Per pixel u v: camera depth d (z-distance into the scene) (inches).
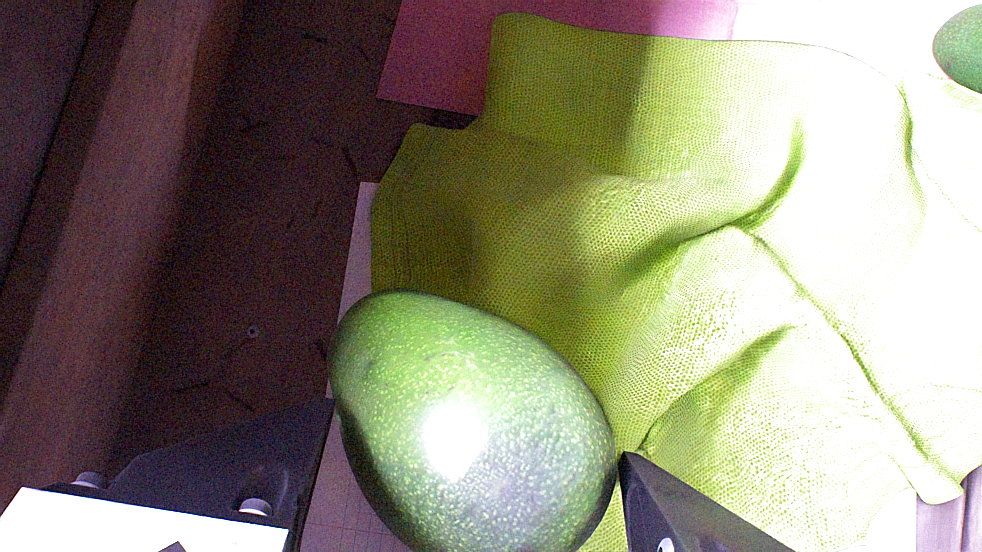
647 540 6.57
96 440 15.02
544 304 14.34
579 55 16.29
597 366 15.01
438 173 15.35
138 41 13.91
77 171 13.19
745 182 14.49
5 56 12.08
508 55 15.81
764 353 13.96
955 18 14.89
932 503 13.41
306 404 7.05
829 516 14.08
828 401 13.84
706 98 15.96
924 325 14.64
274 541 4.69
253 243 16.39
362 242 16.13
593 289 14.46
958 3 15.98
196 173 16.85
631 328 15.11
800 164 15.37
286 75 17.16
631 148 15.91
